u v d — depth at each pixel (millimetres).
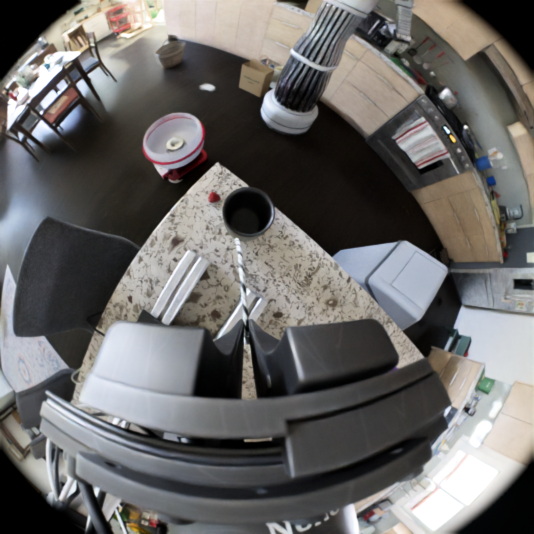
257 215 349
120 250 472
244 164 1257
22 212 667
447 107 689
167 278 318
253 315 314
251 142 1269
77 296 369
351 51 697
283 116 1099
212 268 338
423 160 1104
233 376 55
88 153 923
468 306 1904
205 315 333
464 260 1583
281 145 1324
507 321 1058
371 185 1523
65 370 376
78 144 872
